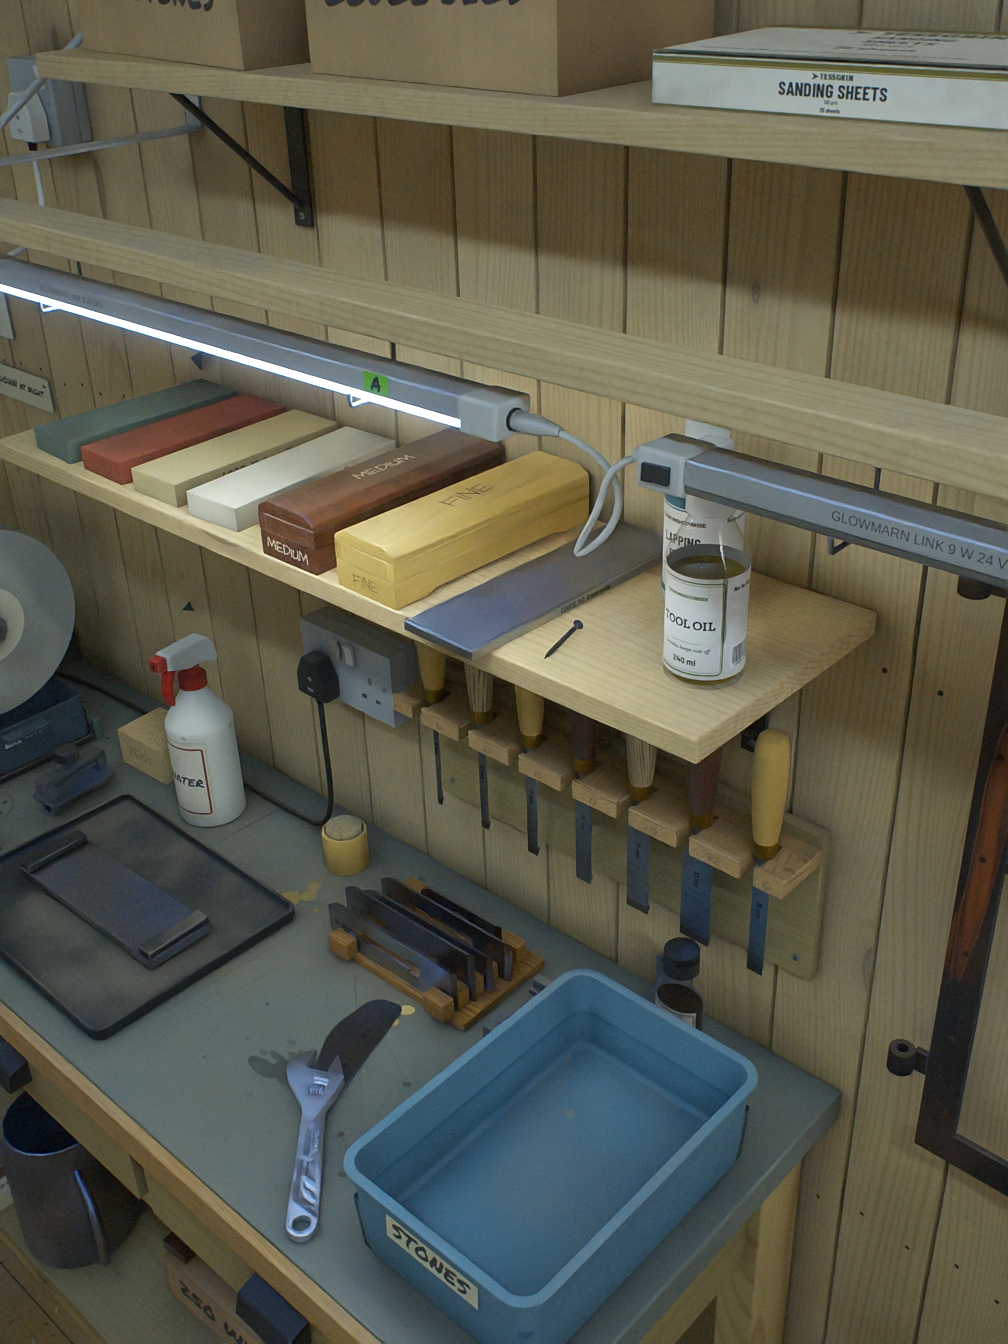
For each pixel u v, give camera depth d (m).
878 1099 1.269
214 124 1.231
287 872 1.608
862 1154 1.313
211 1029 1.392
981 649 1.014
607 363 0.704
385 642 1.495
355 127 1.250
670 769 1.270
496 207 1.171
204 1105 1.306
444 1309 1.100
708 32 0.942
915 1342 1.371
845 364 1.000
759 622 1.052
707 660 0.955
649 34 0.900
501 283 1.201
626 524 1.196
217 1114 1.296
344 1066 1.341
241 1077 1.335
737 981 1.340
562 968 1.452
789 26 0.886
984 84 0.693
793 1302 1.477
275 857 1.633
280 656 1.687
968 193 0.757
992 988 1.128
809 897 1.211
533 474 1.188
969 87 0.698
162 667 1.571
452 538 1.107
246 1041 1.376
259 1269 1.183
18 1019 1.414
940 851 1.111
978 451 0.583
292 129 1.299
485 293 1.218
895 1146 1.278
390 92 0.927
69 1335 2.049
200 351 1.543
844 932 1.218
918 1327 1.359
